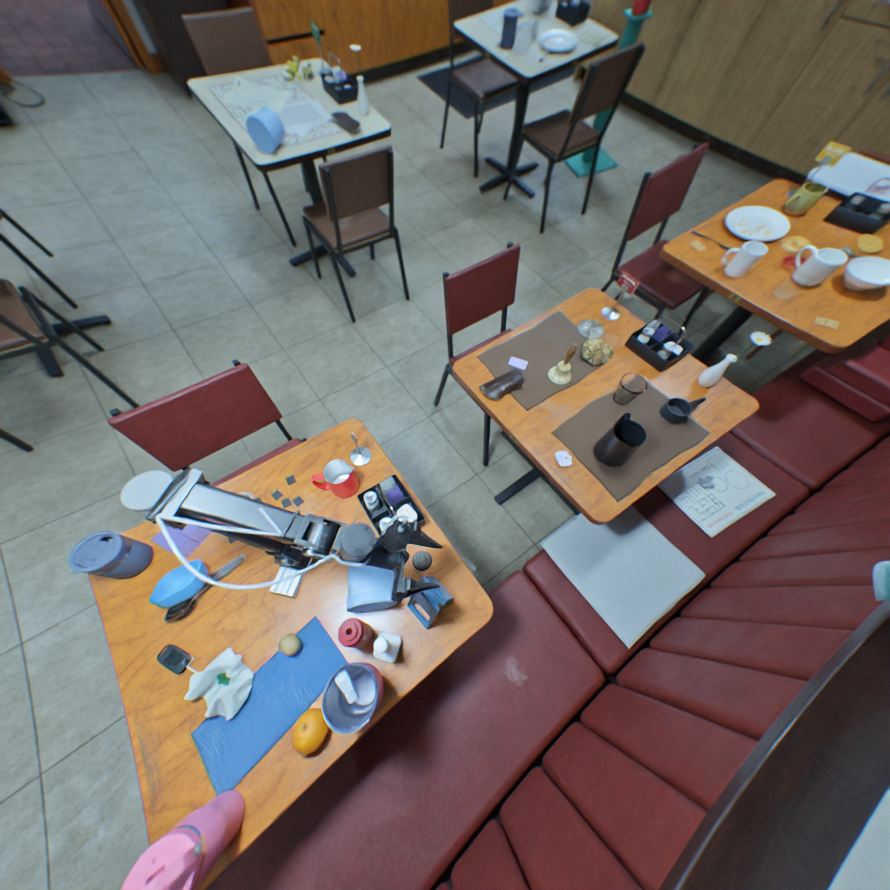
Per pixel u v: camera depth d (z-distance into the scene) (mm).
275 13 3312
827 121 3003
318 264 2589
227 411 1287
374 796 1054
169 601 920
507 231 3029
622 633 1242
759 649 926
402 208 3115
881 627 787
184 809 818
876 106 2847
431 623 970
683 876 617
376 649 780
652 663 1126
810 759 687
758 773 673
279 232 2895
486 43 2612
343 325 2490
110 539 975
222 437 1335
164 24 3301
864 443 1636
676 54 3446
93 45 3824
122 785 1420
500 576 1754
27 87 3393
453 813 1045
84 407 2109
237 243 2808
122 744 1466
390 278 2727
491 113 3830
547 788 979
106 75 3637
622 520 1414
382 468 1175
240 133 2023
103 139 3234
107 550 927
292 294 2601
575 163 3458
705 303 2685
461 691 1159
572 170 3424
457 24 2710
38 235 2695
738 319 1967
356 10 3569
